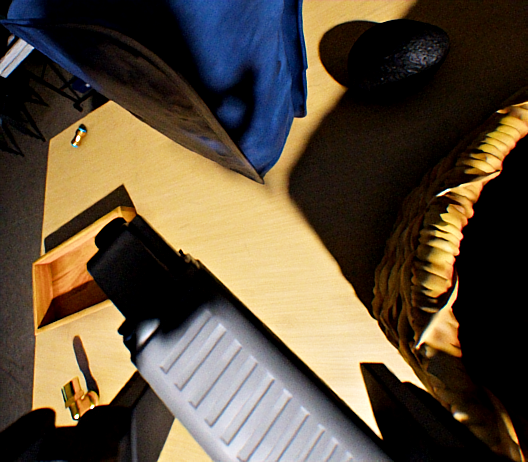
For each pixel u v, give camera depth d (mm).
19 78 3135
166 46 90
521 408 95
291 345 250
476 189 141
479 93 224
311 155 303
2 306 1857
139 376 75
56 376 423
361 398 204
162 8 87
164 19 86
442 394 108
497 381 112
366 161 266
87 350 404
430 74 224
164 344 64
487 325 144
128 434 57
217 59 110
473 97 226
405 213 208
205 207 367
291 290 268
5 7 5619
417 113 251
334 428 53
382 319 189
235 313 67
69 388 342
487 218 182
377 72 242
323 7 359
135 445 56
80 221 530
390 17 297
